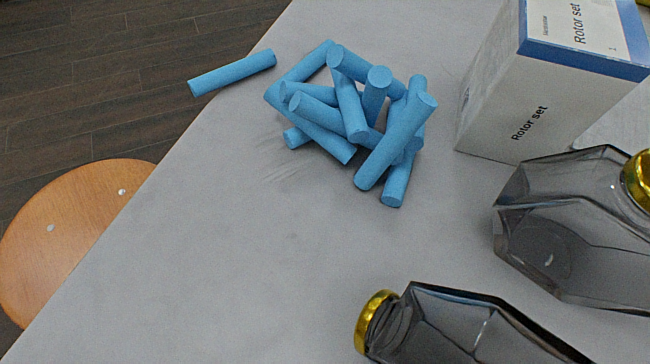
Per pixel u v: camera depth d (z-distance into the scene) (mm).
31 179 1206
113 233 296
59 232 583
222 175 330
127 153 1278
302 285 280
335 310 271
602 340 267
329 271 287
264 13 1743
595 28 244
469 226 313
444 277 288
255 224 306
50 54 1533
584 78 246
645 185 183
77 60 1520
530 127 299
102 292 271
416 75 368
